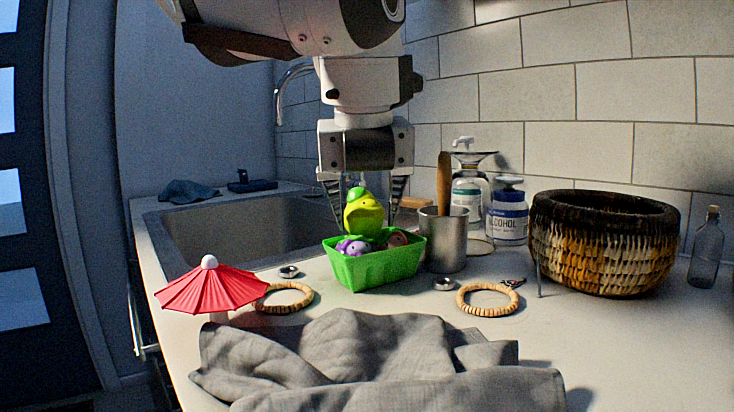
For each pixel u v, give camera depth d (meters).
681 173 0.384
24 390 0.913
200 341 0.244
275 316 0.330
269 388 0.190
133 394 1.184
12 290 0.929
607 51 0.448
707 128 0.344
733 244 0.322
